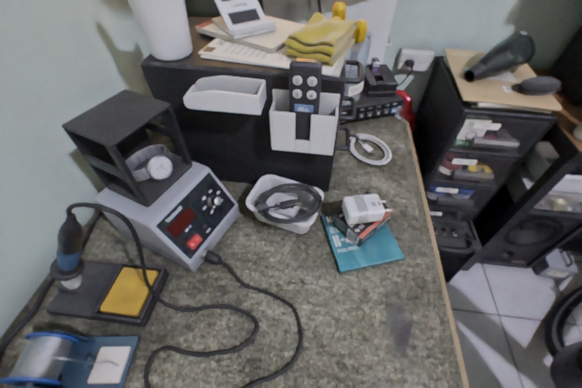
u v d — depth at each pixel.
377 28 0.780
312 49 0.384
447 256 1.125
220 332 0.386
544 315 1.185
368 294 0.424
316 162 0.500
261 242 0.479
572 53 0.936
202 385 0.346
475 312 1.189
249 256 0.462
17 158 0.377
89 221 0.500
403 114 1.148
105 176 0.404
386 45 0.887
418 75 1.164
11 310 0.390
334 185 0.569
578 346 0.617
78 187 0.478
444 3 0.972
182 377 0.351
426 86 1.194
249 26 0.428
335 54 0.401
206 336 0.382
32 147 0.395
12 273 0.386
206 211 0.440
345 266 0.446
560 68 0.979
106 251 0.462
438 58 1.073
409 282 0.438
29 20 0.375
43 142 0.410
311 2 0.753
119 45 0.537
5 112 0.358
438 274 0.448
